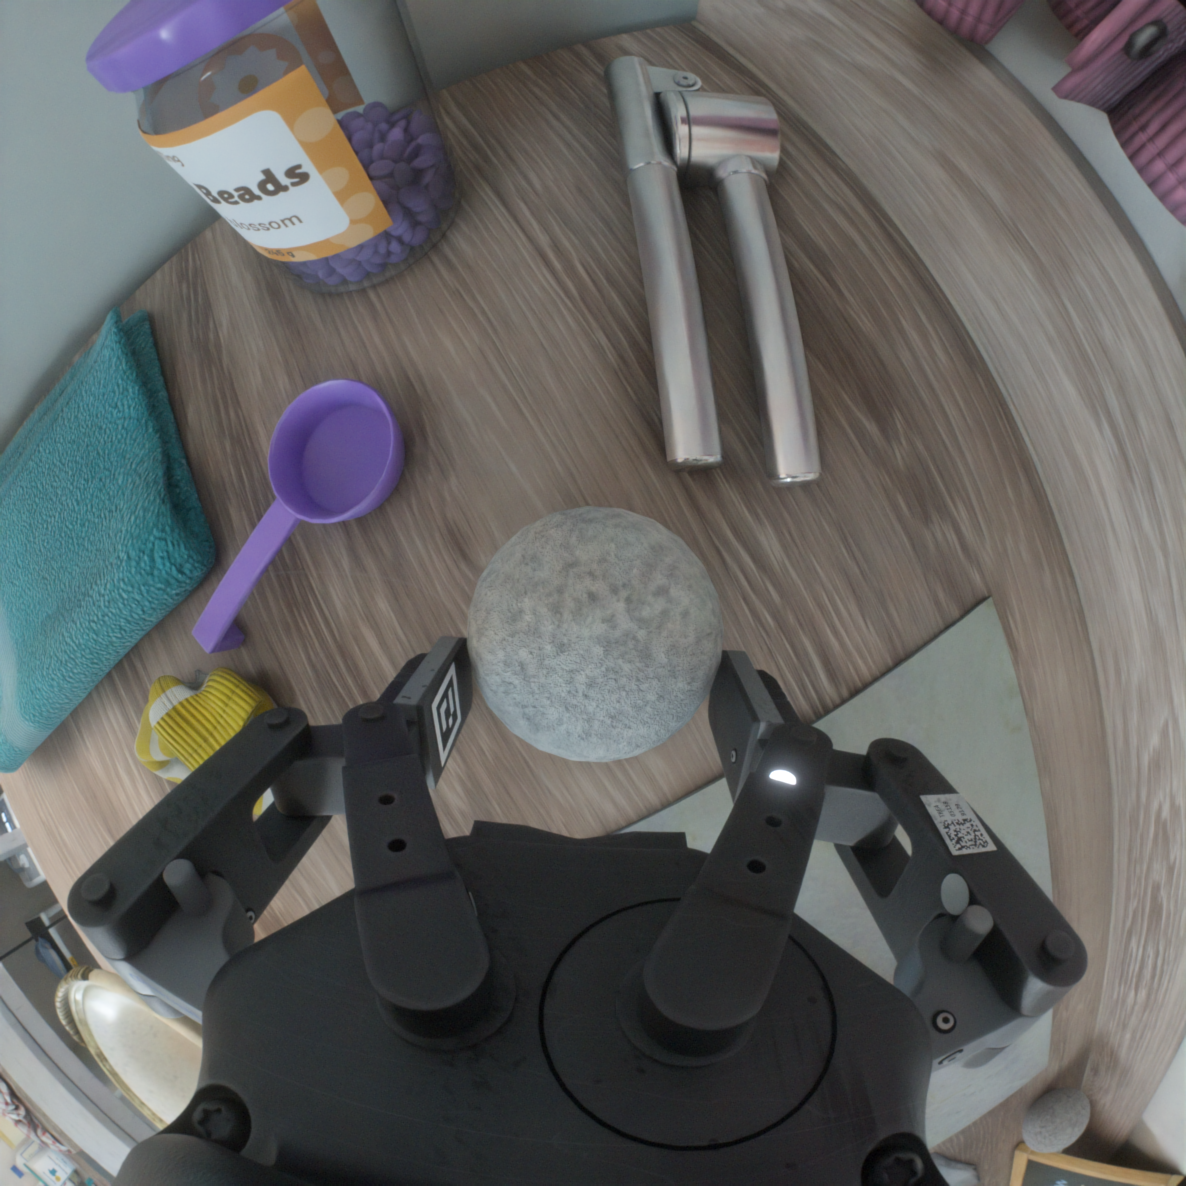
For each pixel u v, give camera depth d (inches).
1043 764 6.51
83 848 6.67
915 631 6.47
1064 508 6.20
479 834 2.63
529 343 6.42
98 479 5.81
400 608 6.51
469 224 6.38
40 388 6.79
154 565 5.60
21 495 5.83
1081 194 3.00
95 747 6.61
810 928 1.99
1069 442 5.52
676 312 5.54
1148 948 5.10
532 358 6.43
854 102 5.15
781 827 2.36
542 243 6.39
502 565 4.46
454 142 6.34
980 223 4.85
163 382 6.32
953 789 2.75
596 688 3.93
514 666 4.11
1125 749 6.06
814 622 6.48
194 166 3.05
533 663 4.01
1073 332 4.46
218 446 6.48
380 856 2.08
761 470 6.44
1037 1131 5.39
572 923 2.05
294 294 6.42
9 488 5.83
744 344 6.40
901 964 2.06
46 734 6.09
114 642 5.81
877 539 6.45
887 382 6.40
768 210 5.41
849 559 6.46
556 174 6.35
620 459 6.45
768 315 5.57
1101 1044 6.28
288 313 6.43
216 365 6.45
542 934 1.99
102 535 5.76
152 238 6.14
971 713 6.39
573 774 6.54
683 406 5.69
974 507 6.43
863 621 6.47
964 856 2.19
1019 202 3.99
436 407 6.45
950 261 5.88
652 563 4.18
